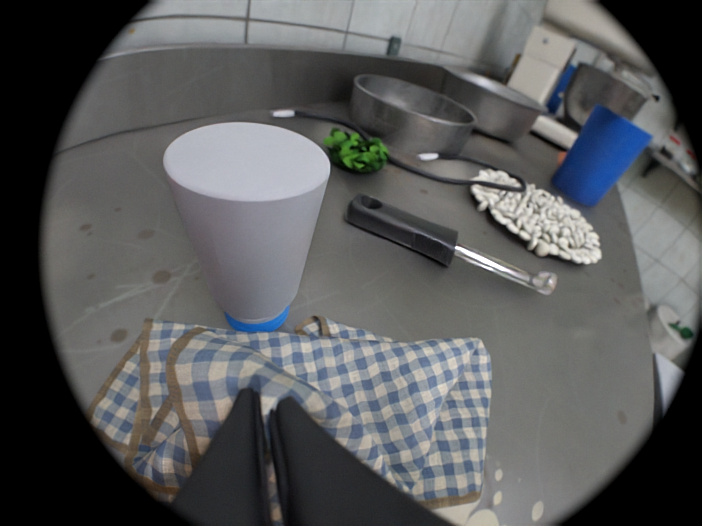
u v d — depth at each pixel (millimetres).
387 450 133
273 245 109
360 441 87
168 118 320
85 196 207
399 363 153
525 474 147
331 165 349
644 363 240
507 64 1294
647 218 1388
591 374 215
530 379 198
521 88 829
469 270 271
